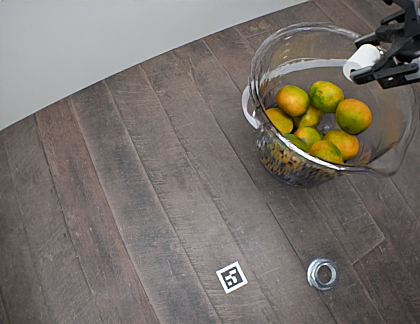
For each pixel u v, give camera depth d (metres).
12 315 0.555
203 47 0.827
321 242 0.613
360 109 0.535
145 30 0.714
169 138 0.715
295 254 0.605
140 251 0.613
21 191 0.666
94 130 0.727
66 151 0.706
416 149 0.696
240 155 0.695
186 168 0.685
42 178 0.679
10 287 0.578
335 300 0.564
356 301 0.561
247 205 0.649
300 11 0.889
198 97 0.760
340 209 0.641
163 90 0.770
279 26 0.860
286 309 0.562
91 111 0.749
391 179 0.665
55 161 0.696
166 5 0.676
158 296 0.576
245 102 0.522
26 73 0.632
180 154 0.698
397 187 0.657
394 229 0.618
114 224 0.636
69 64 0.681
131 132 0.723
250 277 0.589
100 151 0.704
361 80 0.382
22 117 0.742
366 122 0.540
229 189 0.664
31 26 0.540
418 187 0.655
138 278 0.591
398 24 0.344
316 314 0.555
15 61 0.588
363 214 0.634
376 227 0.622
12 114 0.712
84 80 0.755
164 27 0.737
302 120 0.659
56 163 0.694
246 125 0.726
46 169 0.688
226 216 0.640
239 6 0.796
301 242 0.615
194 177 0.676
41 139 0.720
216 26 0.828
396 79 0.326
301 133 0.625
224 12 0.791
